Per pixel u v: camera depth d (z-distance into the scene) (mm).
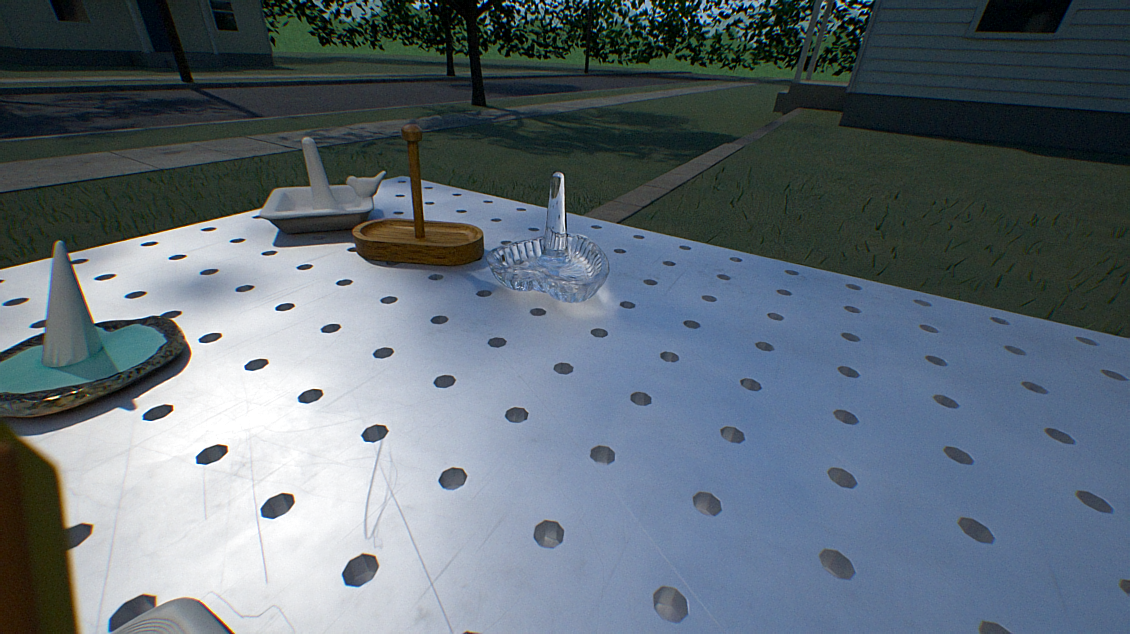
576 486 204
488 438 227
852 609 163
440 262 400
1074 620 164
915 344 323
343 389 254
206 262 386
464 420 237
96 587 158
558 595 163
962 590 171
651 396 261
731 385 273
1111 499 212
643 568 173
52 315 241
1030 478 220
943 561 181
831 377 284
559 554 176
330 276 374
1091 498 215
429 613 156
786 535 188
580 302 355
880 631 158
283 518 184
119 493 191
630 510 195
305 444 218
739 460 222
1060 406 270
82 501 187
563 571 171
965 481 217
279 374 263
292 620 152
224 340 289
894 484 213
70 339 245
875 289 400
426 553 174
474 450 220
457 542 179
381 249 398
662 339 314
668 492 204
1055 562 183
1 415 218
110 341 268
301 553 172
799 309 361
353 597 159
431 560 172
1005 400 272
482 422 237
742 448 229
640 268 416
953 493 210
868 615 162
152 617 134
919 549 185
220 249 411
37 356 252
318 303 335
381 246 397
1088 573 179
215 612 153
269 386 253
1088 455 236
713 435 236
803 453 228
